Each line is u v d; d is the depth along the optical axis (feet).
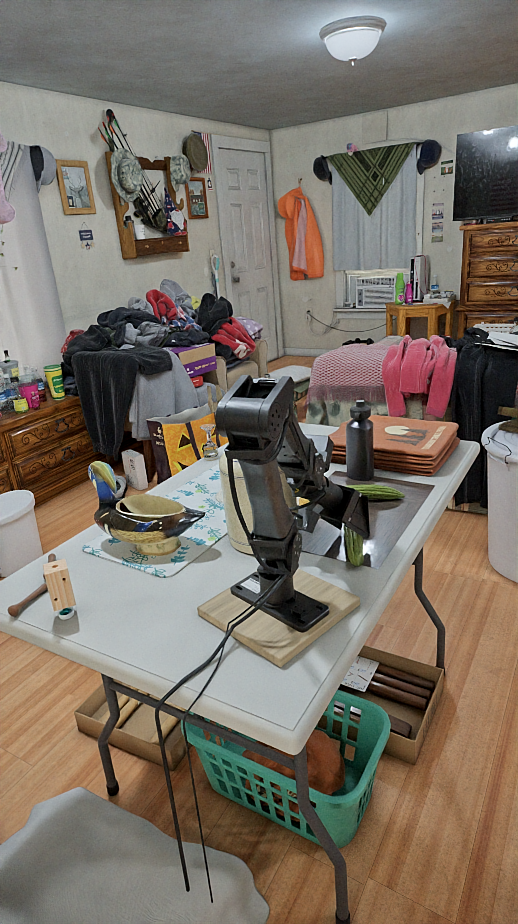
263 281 19.897
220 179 17.051
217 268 17.056
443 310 16.877
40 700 6.303
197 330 12.727
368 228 18.263
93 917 3.770
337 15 8.960
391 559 3.900
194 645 3.250
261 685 2.929
